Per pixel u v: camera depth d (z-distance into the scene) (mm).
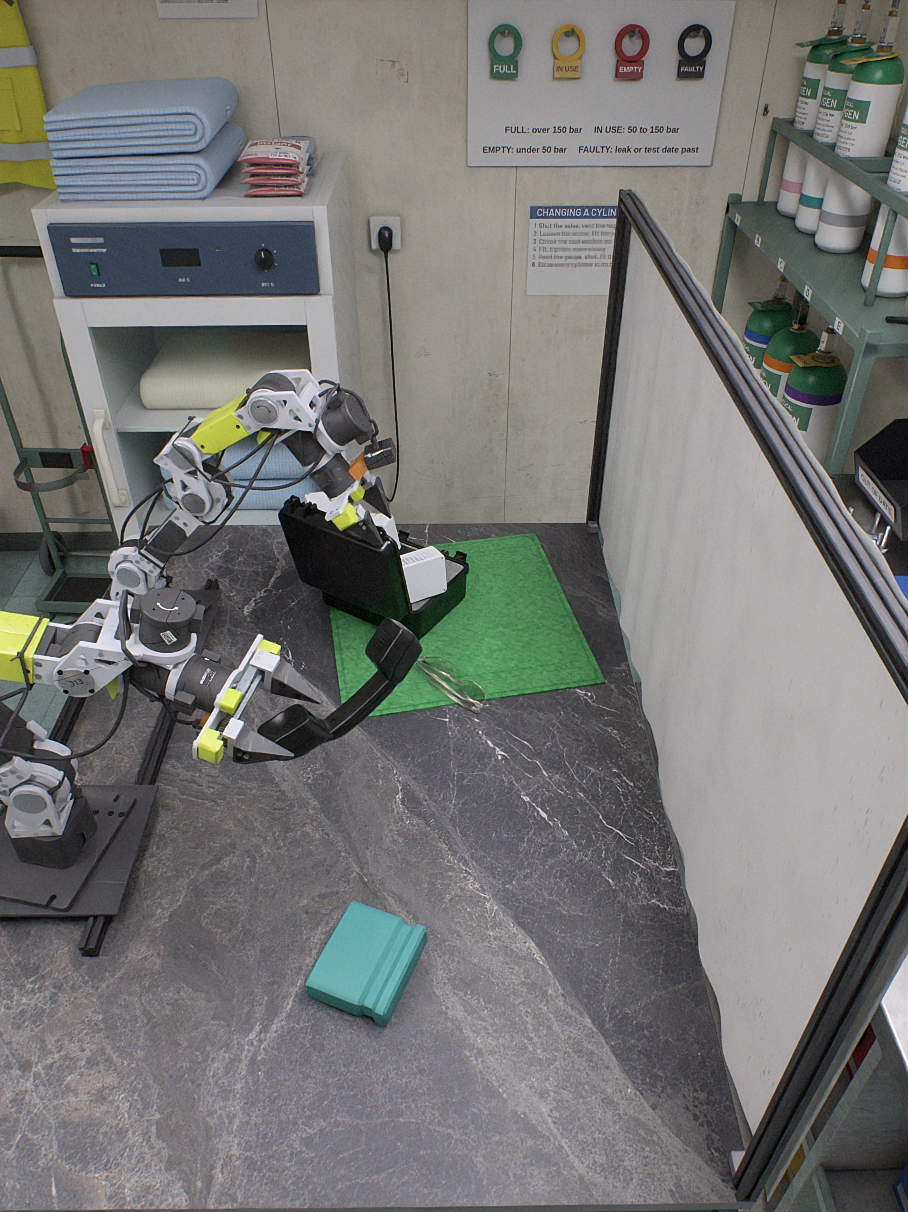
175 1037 1001
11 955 1078
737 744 949
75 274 1951
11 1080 963
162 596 955
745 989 914
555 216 2441
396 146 2330
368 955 1041
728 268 2470
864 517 1605
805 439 2211
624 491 1556
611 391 1637
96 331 2162
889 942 593
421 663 1460
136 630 969
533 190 2402
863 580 608
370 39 2183
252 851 1198
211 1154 906
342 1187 883
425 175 2374
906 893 566
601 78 2233
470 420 2813
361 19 2157
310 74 2226
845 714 683
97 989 1045
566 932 1104
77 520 2759
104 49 2183
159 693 991
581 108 2273
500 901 1138
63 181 1898
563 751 1339
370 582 1408
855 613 609
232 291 1981
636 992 1043
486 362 2697
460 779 1297
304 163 1968
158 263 1940
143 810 1219
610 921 1116
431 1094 953
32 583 2935
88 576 2886
